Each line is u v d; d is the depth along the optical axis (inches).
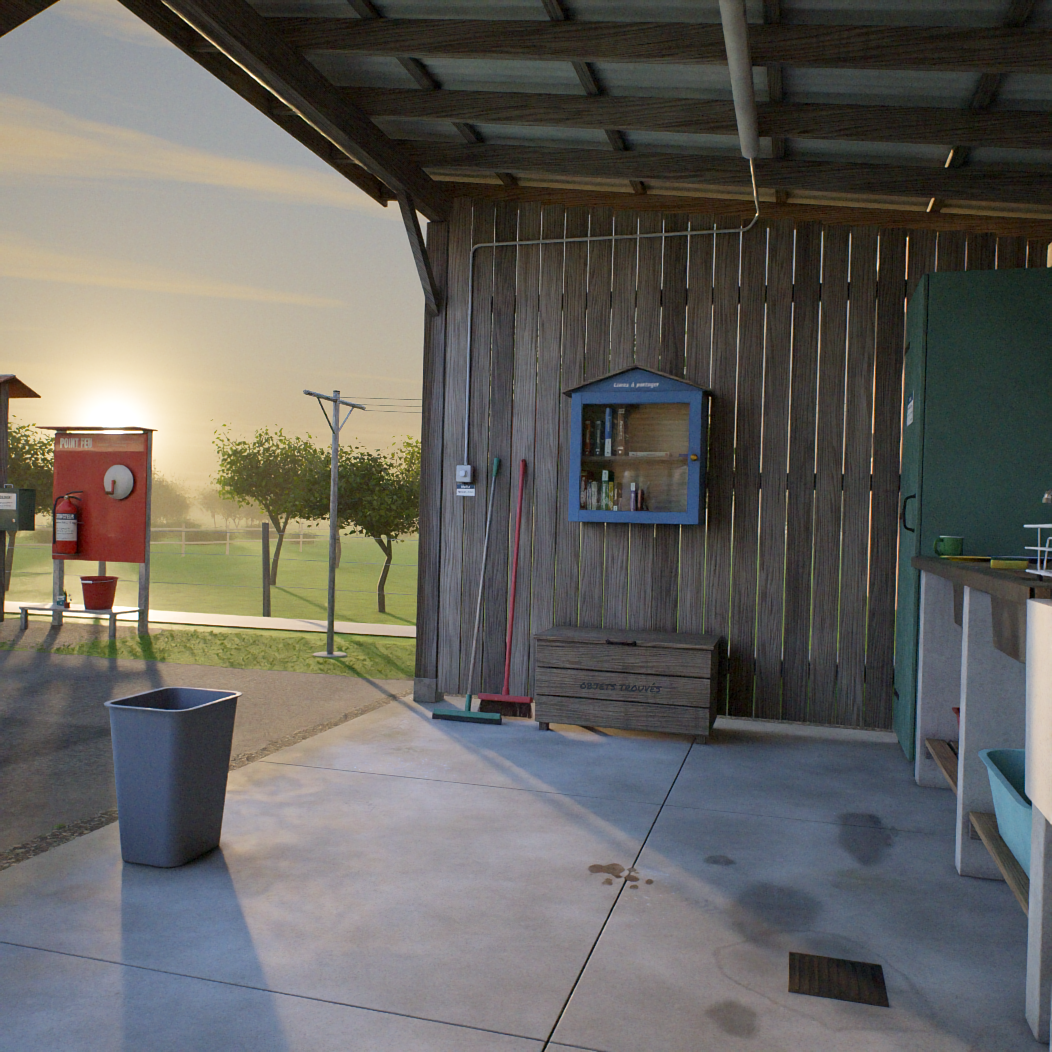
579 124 151.69
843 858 111.94
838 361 177.33
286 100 142.93
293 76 139.30
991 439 146.69
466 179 209.95
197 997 75.89
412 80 161.52
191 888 97.79
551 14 127.49
